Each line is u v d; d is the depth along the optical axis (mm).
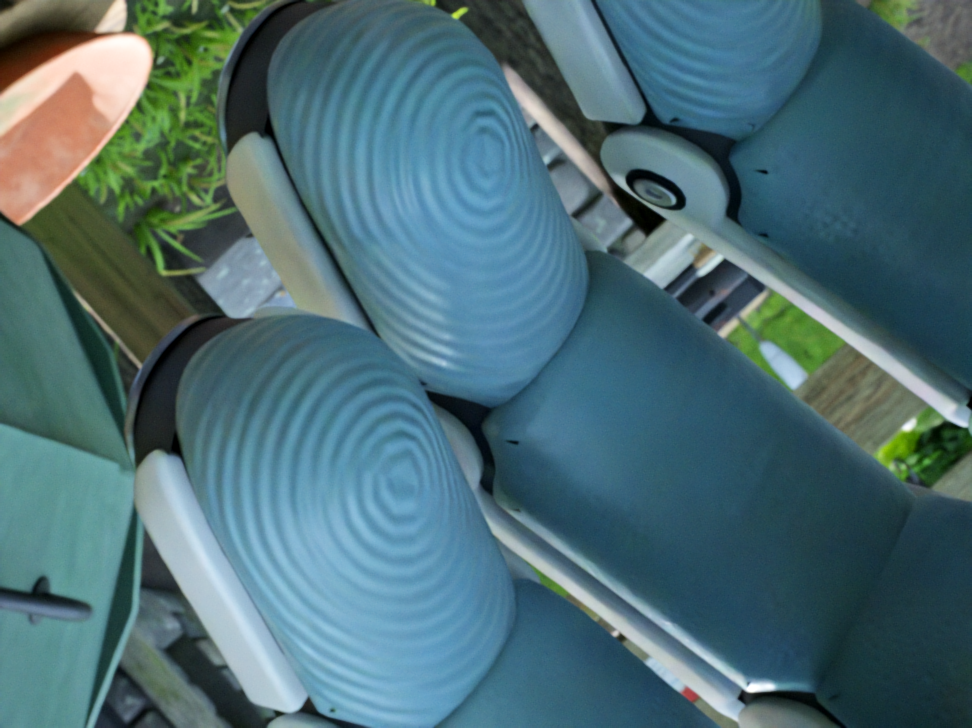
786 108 146
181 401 126
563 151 6403
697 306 6504
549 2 139
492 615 135
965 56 11610
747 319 13642
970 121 151
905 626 149
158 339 3014
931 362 156
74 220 3036
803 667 151
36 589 1351
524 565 143
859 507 151
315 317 129
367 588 128
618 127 150
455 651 133
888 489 154
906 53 151
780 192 148
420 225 133
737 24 140
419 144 131
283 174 134
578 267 145
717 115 145
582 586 152
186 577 129
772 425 150
